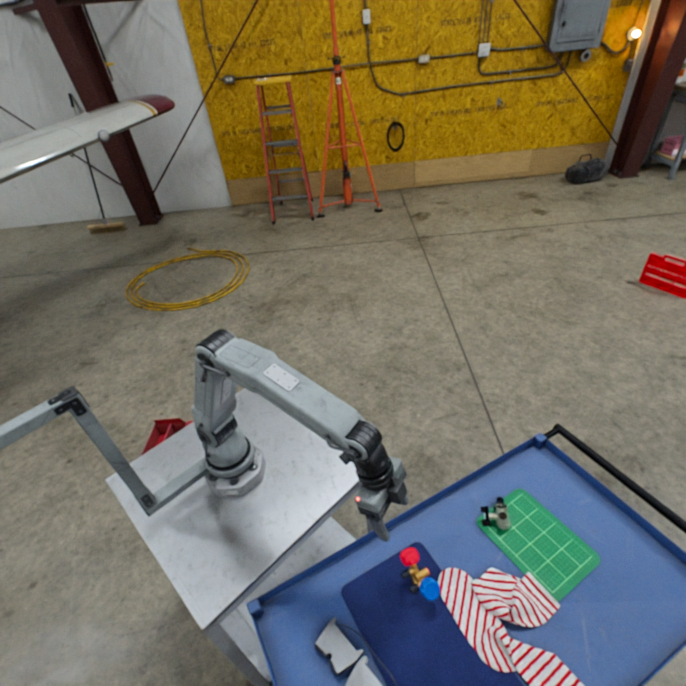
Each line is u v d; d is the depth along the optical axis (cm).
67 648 170.0
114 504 220.0
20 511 222.0
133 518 115.4
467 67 464.9
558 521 105.4
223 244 465.3
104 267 447.3
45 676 163.2
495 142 515.9
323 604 95.8
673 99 483.1
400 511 202.3
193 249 458.2
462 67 464.8
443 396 258.0
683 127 513.1
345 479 118.7
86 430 86.3
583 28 433.0
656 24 436.0
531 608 89.7
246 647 145.6
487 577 96.2
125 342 334.6
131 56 453.6
